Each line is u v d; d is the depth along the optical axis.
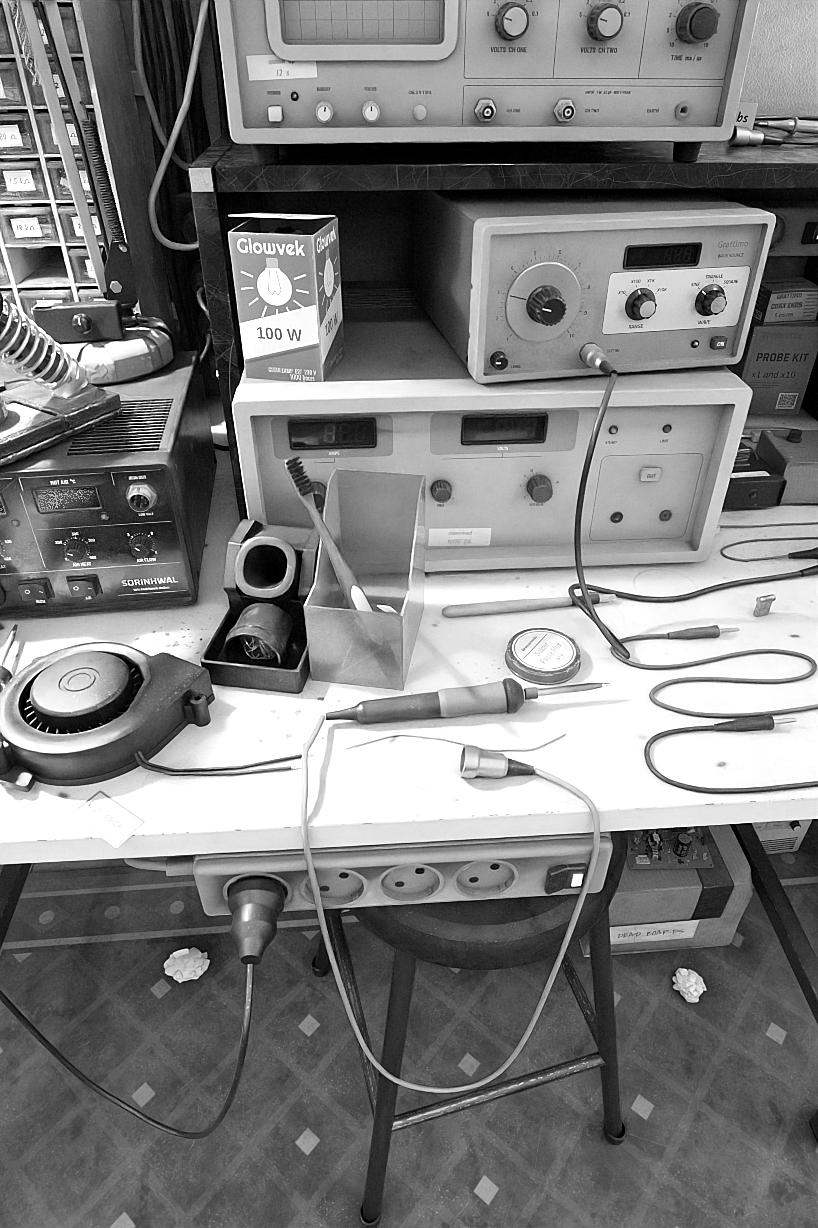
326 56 0.521
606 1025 0.879
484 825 0.498
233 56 0.511
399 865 0.507
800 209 0.897
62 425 0.597
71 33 0.688
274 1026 1.143
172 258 0.901
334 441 0.634
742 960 1.223
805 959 1.063
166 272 0.940
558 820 0.500
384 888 0.527
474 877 0.528
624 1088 1.077
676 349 0.627
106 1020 1.148
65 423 0.599
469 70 0.534
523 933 0.685
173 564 0.637
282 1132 1.033
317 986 1.190
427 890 0.531
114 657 0.554
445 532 0.692
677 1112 1.052
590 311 0.593
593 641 0.630
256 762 0.524
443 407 0.603
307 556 0.593
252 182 0.573
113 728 0.509
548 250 0.560
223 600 0.672
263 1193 0.978
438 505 0.675
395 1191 0.981
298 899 0.522
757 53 0.846
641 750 0.537
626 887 1.137
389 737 0.546
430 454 0.646
